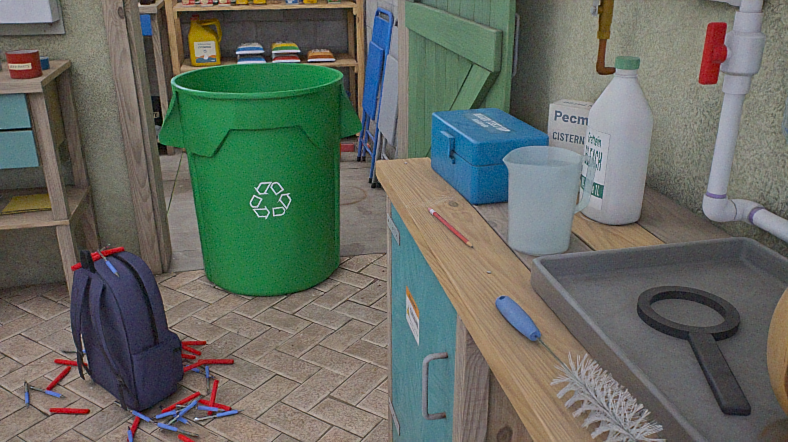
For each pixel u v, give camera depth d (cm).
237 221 246.7
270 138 234.6
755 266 99.3
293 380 211.3
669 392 72.3
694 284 95.0
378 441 184.5
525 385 74.3
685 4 120.7
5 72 218.3
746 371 75.8
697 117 119.7
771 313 87.6
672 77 126.0
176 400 201.3
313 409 197.3
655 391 66.6
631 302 90.3
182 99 237.8
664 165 130.3
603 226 115.5
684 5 121.0
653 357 78.4
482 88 177.3
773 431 66.6
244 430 188.8
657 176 133.1
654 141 132.8
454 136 128.9
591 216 117.4
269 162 237.8
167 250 282.3
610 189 113.3
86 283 187.8
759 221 101.6
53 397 202.5
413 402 142.3
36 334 235.1
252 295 259.5
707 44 94.2
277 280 256.5
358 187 374.5
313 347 228.4
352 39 472.5
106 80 247.4
